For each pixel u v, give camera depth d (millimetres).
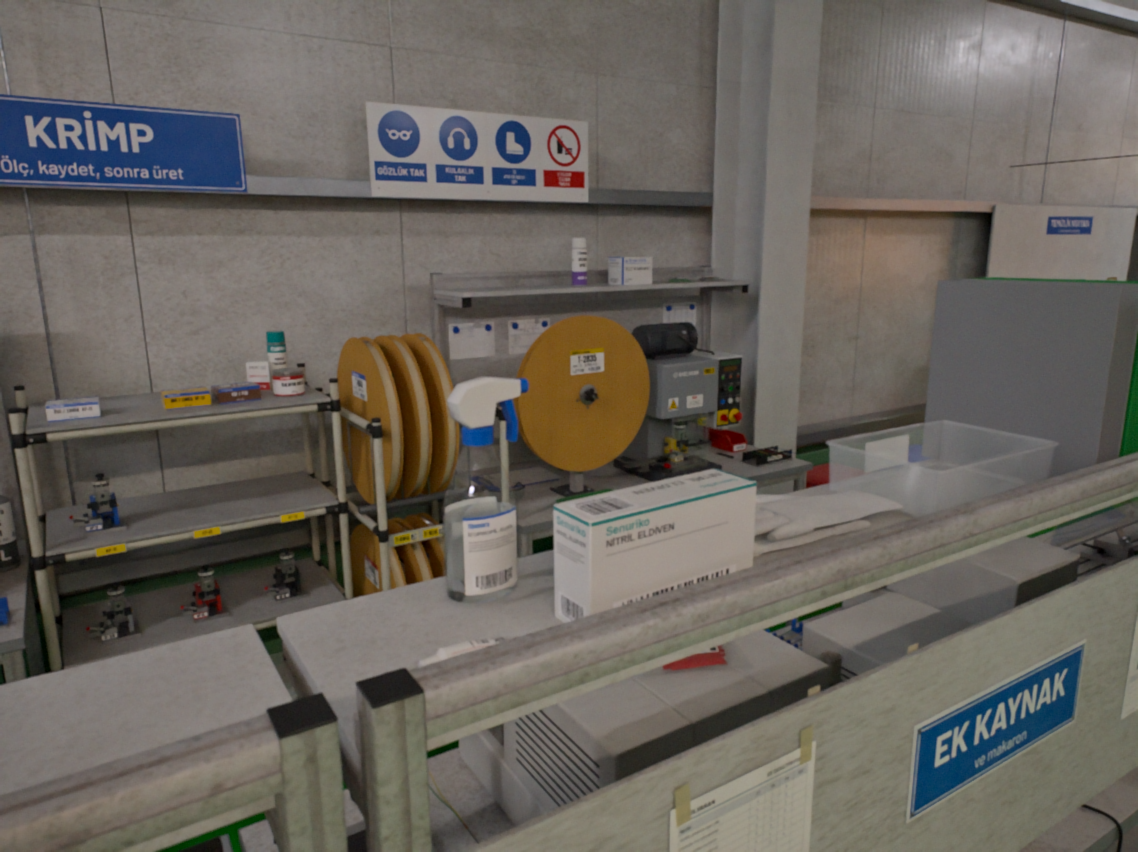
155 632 2577
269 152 2991
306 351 3195
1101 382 1199
